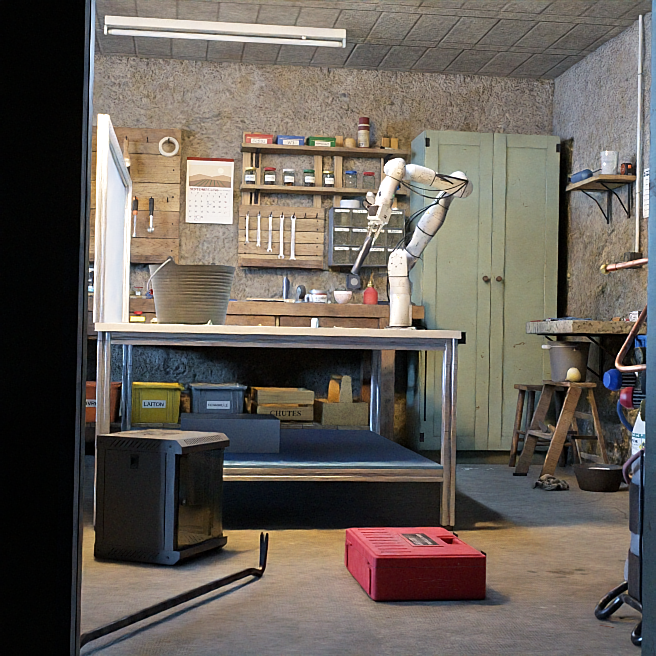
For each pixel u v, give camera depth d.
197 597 2.920
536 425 5.830
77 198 1.564
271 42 5.784
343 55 6.343
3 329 1.550
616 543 3.859
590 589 3.114
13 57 1.554
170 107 6.501
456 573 2.942
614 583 3.200
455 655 2.423
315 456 4.292
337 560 3.456
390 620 2.719
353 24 5.722
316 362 6.593
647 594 1.801
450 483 4.047
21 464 1.551
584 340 6.179
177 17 5.662
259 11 5.530
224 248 6.539
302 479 3.978
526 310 6.361
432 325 6.280
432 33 5.858
